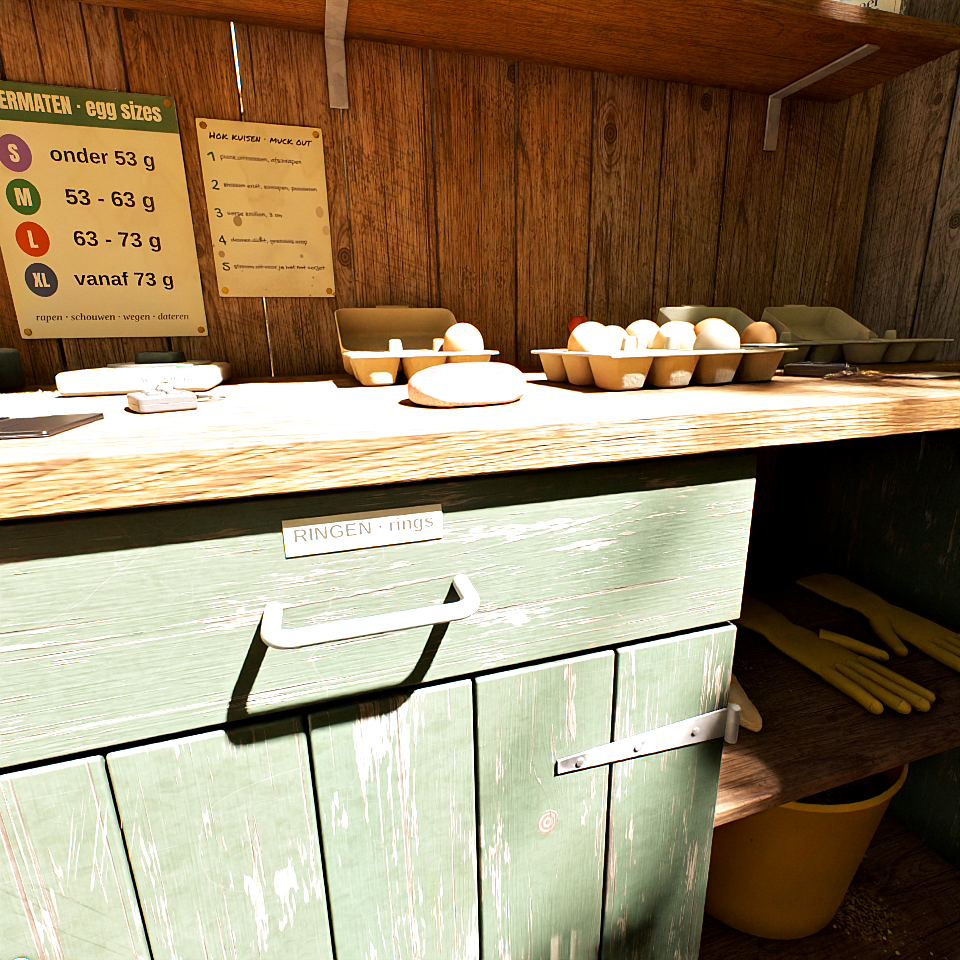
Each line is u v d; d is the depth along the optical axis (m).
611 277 0.871
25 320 0.657
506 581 0.346
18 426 0.308
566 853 0.422
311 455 0.278
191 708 0.305
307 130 0.696
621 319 0.895
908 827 0.909
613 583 0.371
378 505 0.308
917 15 0.935
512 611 0.353
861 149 0.952
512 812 0.395
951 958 0.722
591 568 0.363
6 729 0.278
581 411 0.352
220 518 0.285
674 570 0.385
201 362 0.605
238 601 0.298
